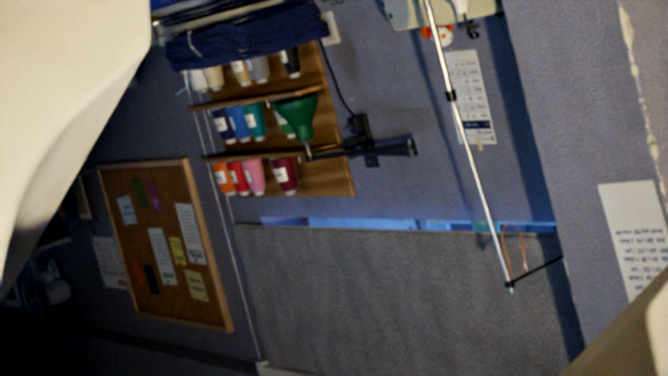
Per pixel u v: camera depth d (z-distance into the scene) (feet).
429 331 12.621
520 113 10.926
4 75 0.353
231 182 15.304
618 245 8.000
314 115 13.642
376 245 12.972
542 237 10.805
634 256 7.908
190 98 15.566
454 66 11.499
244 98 14.314
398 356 13.177
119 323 20.355
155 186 17.584
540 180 10.940
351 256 13.449
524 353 11.448
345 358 14.132
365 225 14.457
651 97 7.545
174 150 16.923
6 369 24.154
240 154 14.762
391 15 10.194
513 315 11.393
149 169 17.635
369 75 12.670
